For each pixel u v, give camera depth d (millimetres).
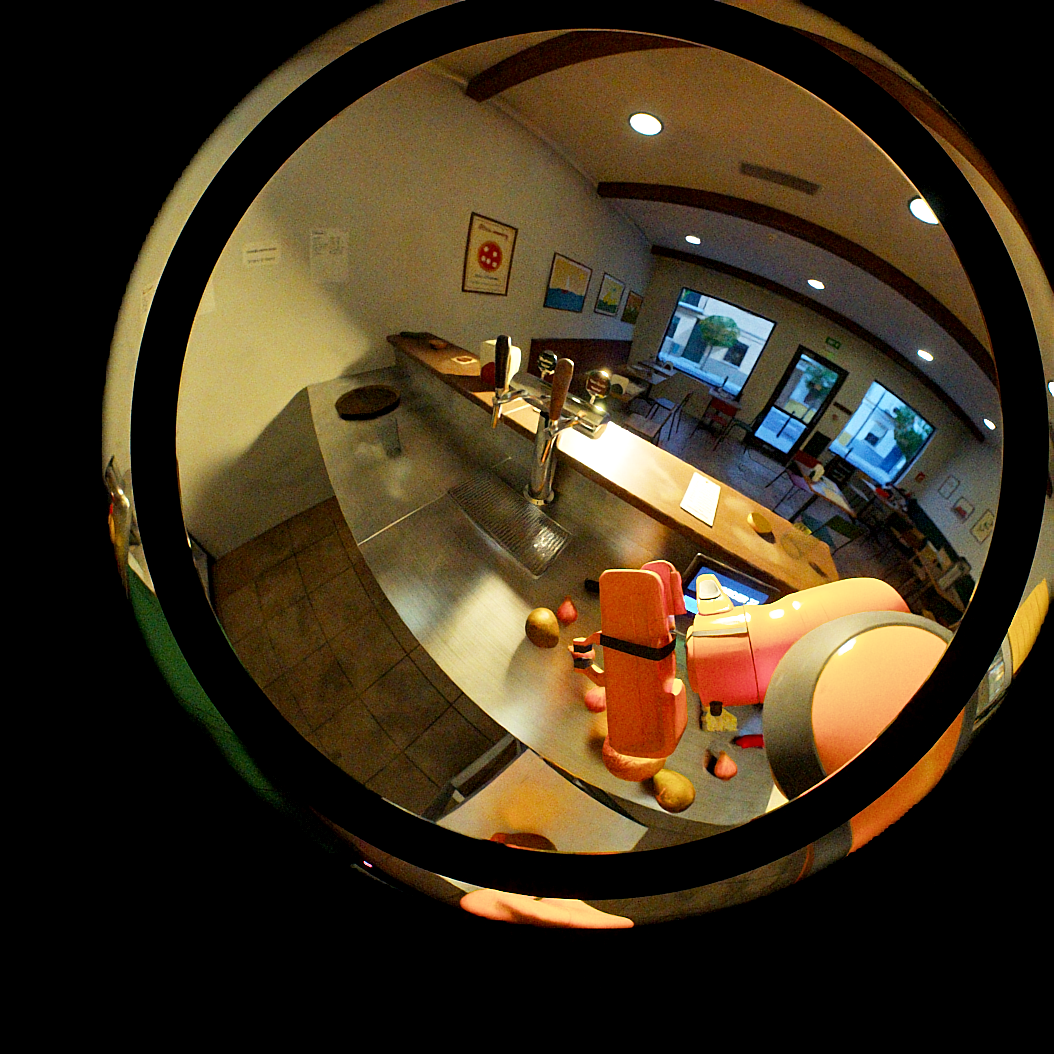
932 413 1956
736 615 150
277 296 518
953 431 1685
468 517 610
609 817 172
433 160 724
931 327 906
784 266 2007
